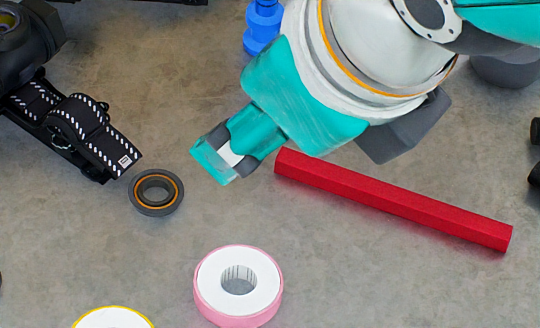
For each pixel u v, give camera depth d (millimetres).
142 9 952
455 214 838
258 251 812
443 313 808
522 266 832
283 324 797
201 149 674
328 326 798
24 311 792
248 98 906
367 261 829
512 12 431
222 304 787
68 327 788
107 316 777
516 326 804
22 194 846
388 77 512
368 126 585
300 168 855
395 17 479
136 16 948
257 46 923
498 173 877
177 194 845
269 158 875
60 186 851
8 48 842
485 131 899
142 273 814
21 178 854
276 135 618
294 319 800
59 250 821
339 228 843
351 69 538
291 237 837
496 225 835
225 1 962
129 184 846
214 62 924
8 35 839
